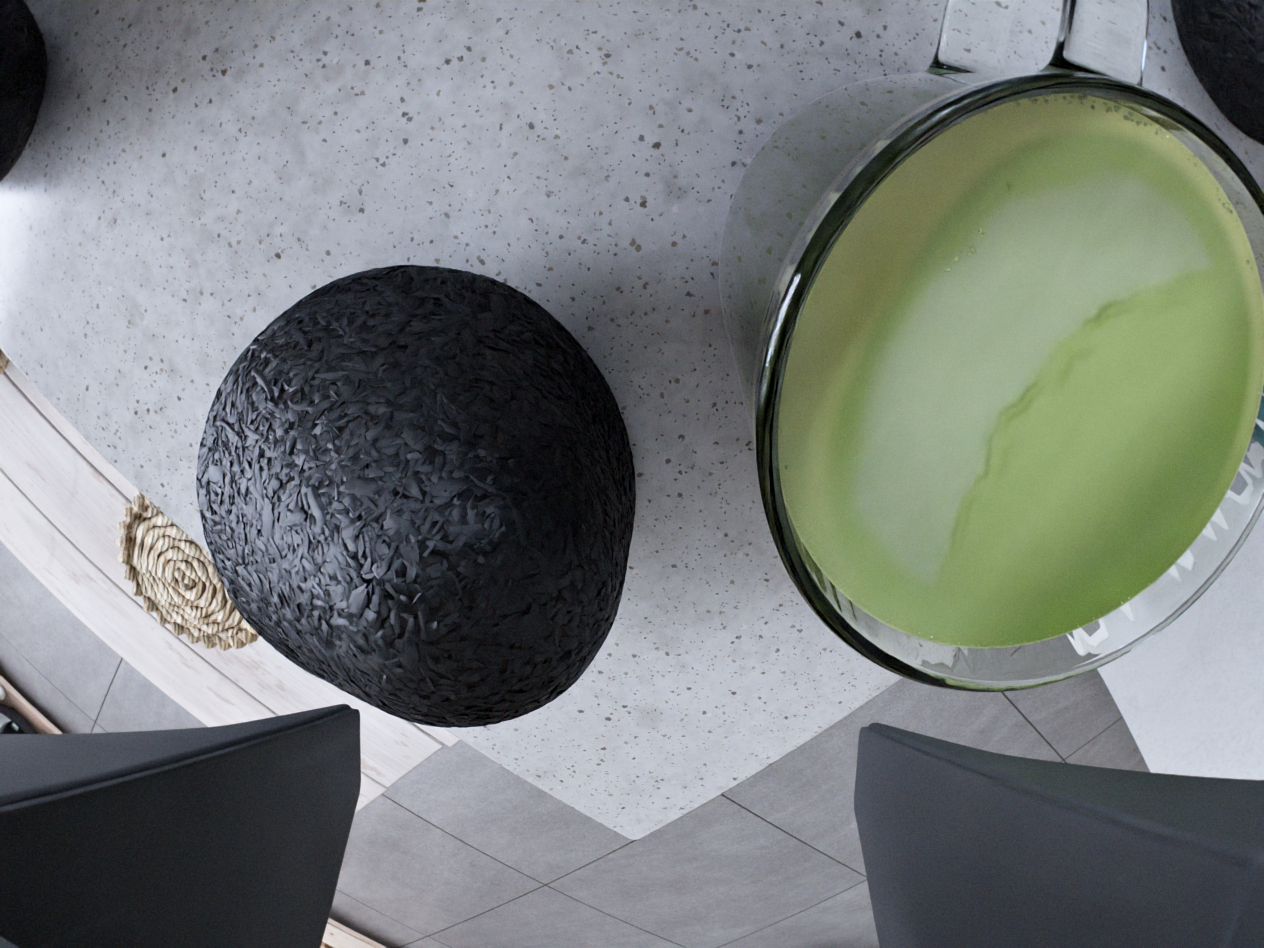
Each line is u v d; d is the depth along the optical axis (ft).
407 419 0.400
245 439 0.436
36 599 4.756
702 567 0.686
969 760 0.217
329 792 0.265
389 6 0.466
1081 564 0.341
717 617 0.713
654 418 0.620
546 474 0.413
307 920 0.228
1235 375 0.285
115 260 0.563
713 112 0.503
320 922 0.239
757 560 0.680
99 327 0.595
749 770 0.817
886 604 0.352
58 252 0.557
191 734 0.199
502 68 0.492
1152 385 0.293
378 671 0.390
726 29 0.471
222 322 0.592
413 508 0.375
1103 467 0.315
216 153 0.520
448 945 6.674
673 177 0.528
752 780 5.047
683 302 0.573
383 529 0.374
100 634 1.411
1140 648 3.522
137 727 5.361
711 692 0.760
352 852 5.875
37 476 1.215
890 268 0.280
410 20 0.472
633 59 0.486
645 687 0.760
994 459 0.316
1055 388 0.298
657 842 5.456
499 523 0.381
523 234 0.553
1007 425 0.308
